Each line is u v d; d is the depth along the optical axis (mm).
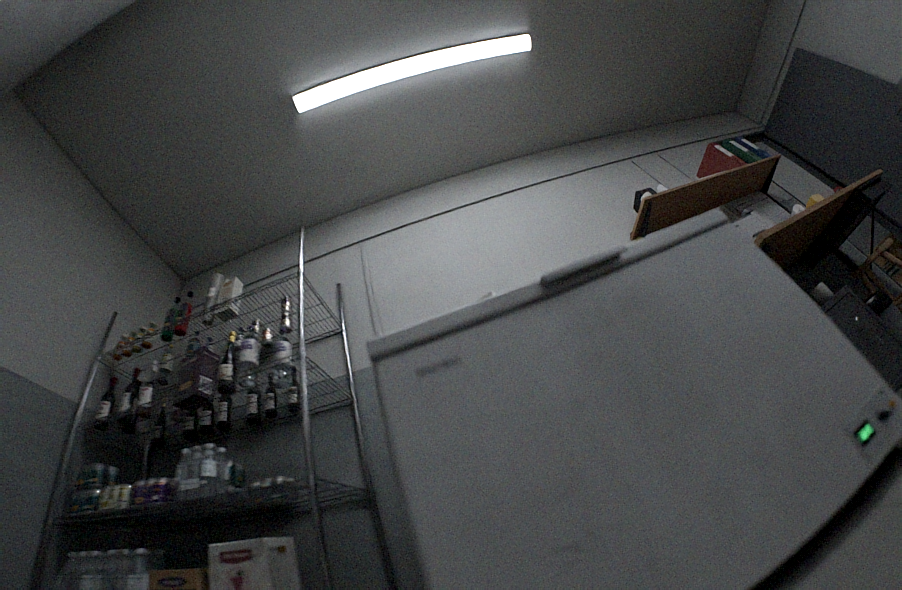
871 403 405
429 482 560
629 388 600
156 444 1312
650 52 2024
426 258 1951
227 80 1469
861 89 1321
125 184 1606
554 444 565
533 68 1968
